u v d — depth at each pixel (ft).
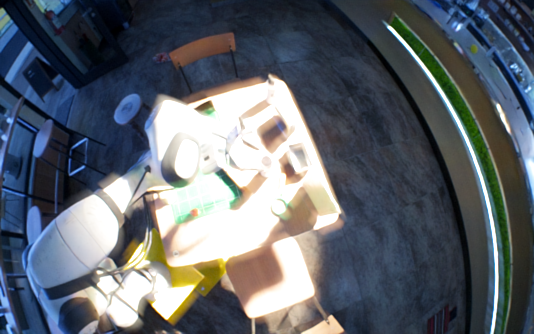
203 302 3.945
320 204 2.048
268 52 6.438
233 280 2.899
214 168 1.381
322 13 7.606
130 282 1.652
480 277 3.189
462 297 3.567
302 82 5.980
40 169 3.396
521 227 1.896
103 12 5.791
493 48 2.549
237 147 1.698
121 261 4.126
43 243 0.427
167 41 6.853
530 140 1.996
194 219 2.265
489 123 2.940
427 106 5.196
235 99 2.819
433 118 5.075
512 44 2.786
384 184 4.951
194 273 2.436
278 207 2.339
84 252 0.578
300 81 5.992
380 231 4.545
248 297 2.807
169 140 1.101
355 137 5.386
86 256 0.584
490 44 3.711
